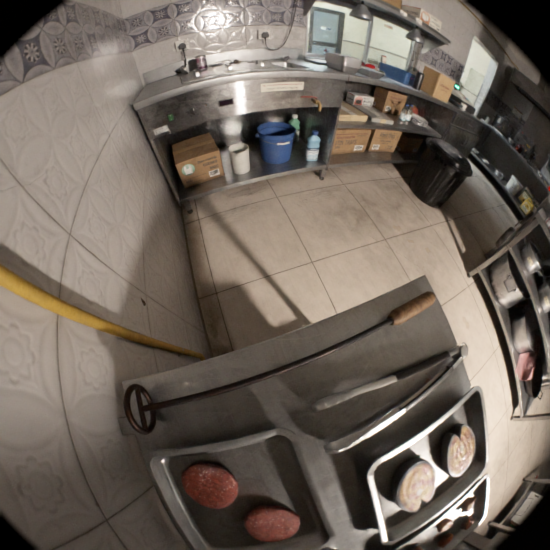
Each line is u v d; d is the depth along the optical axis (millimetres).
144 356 418
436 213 1428
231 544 147
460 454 163
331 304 1134
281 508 176
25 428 78
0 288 103
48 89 114
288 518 164
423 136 1423
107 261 376
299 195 1472
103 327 281
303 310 1125
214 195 1499
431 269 1205
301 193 1481
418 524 115
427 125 1278
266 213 1404
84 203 309
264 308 1136
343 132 1251
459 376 241
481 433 171
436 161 1096
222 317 1122
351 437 220
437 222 1384
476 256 1249
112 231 420
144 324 473
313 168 1383
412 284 312
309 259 1249
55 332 187
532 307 758
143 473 220
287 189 1501
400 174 1629
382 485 184
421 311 275
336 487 194
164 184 1087
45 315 175
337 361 270
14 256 130
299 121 1362
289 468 211
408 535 115
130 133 607
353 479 197
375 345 276
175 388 260
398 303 300
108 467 163
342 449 194
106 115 392
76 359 212
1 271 96
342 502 181
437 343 269
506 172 1588
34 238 170
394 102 1150
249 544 148
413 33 455
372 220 1372
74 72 167
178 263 993
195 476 194
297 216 1387
